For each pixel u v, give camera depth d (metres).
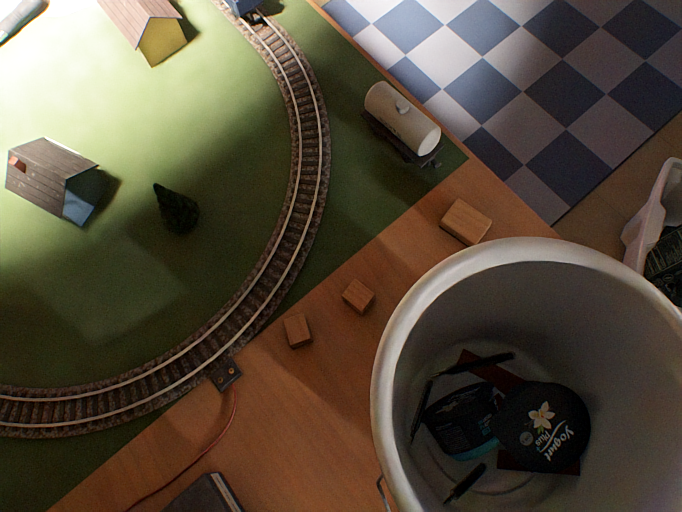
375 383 0.438
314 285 0.766
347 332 0.737
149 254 0.810
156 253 0.810
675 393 0.449
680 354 0.435
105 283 0.800
